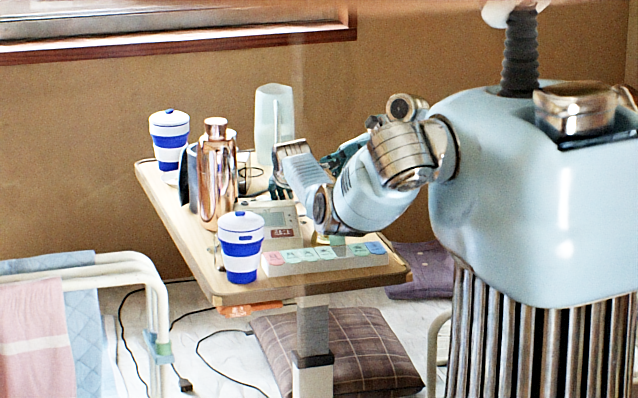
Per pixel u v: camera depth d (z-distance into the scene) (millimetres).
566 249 2624
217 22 4088
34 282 2711
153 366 2942
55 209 4035
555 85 2698
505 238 2653
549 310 2697
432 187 2847
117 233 4114
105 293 4012
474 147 2710
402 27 4204
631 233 2686
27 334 2725
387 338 3626
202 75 4055
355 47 4176
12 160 3955
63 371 2768
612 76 4476
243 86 4103
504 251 2660
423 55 4252
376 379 3493
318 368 3258
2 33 3906
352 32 4140
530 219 2620
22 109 3921
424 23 4222
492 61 4329
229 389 3572
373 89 4233
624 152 2654
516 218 2634
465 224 2747
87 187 4045
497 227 2667
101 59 3950
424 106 3346
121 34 4008
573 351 2734
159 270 4189
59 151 3989
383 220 2832
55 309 2726
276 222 3355
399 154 2707
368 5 597
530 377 2747
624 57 4470
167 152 3730
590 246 2645
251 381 3612
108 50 3930
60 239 4065
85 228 4079
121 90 3993
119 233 4116
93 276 2795
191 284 4072
